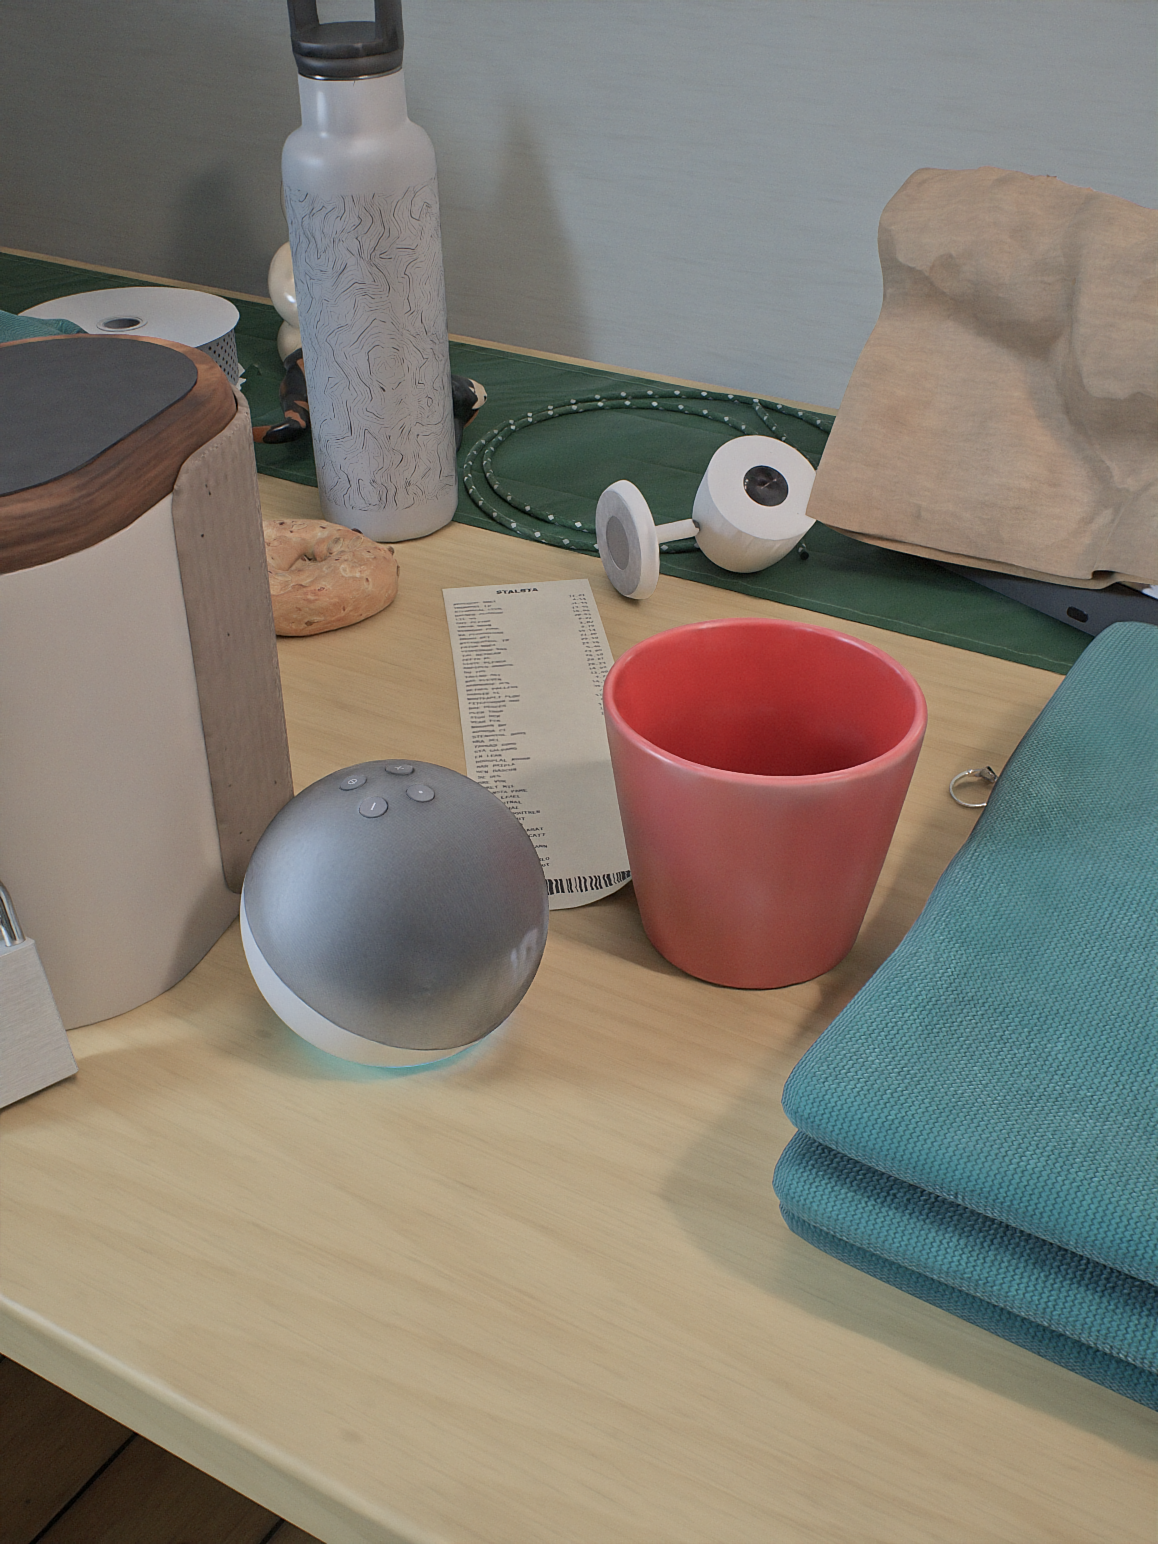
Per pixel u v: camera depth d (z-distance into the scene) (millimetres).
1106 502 785
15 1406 1382
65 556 504
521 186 1133
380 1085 558
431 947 523
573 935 622
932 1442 445
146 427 540
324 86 783
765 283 1075
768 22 998
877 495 827
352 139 793
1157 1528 424
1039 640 802
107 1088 558
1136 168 931
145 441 530
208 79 1224
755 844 546
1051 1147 444
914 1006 490
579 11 1055
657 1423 450
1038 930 525
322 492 899
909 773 558
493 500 942
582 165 1103
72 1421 1370
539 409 1042
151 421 544
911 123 982
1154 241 745
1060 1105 462
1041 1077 472
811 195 1033
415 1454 443
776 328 1086
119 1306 484
